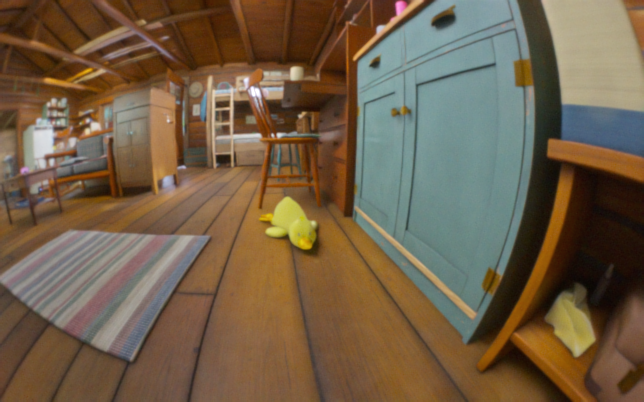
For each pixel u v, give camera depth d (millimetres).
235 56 3622
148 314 389
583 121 127
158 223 1009
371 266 722
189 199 1510
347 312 506
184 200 1480
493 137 316
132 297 432
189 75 3608
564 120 160
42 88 1356
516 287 335
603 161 95
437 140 486
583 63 94
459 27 312
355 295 573
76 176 1314
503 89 262
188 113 3854
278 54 3644
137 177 1541
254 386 287
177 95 5447
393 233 726
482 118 335
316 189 1365
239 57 3682
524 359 247
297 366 345
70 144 2707
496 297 313
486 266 335
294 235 818
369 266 725
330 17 2202
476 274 360
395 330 435
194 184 2088
